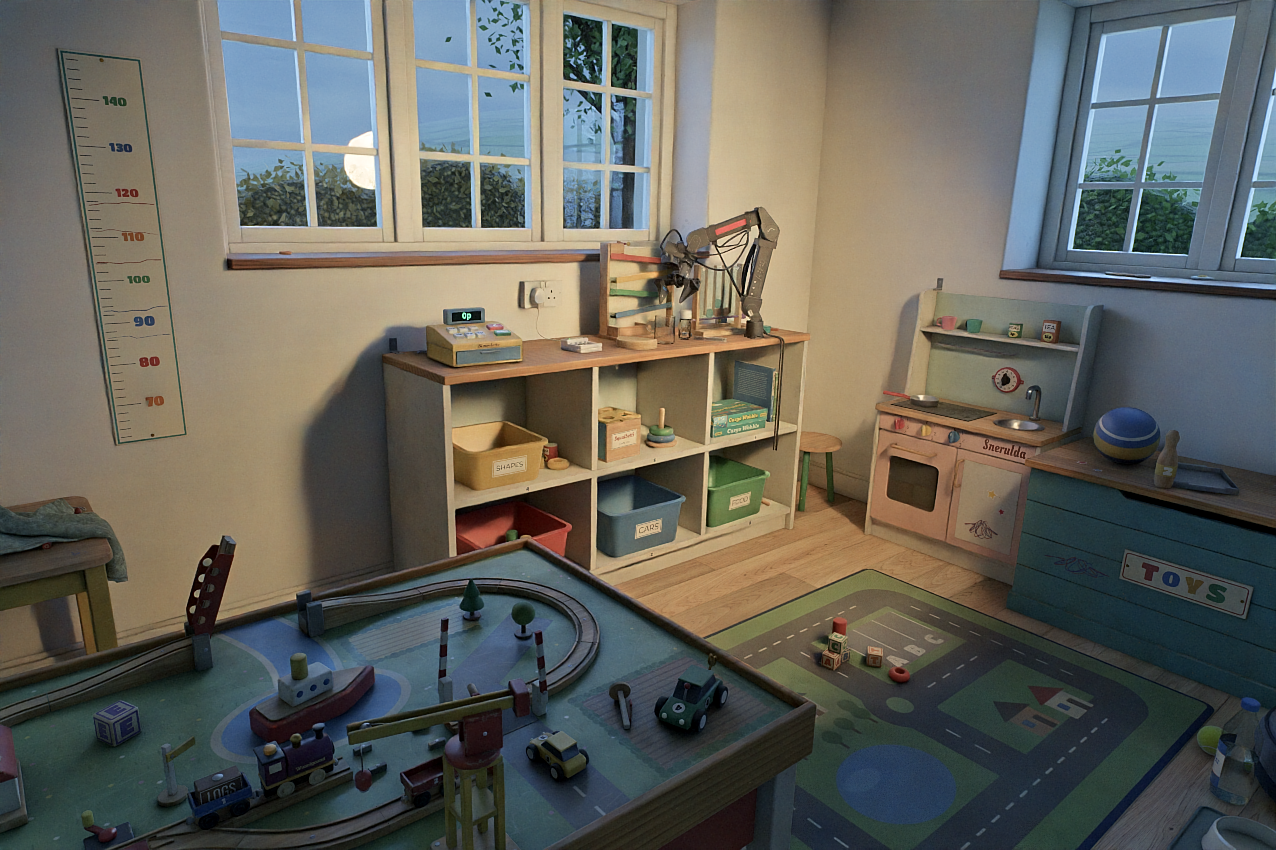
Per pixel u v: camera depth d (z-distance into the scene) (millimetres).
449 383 2075
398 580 1596
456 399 2533
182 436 2078
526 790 1031
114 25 1813
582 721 1173
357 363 2335
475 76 2622
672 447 2727
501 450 2243
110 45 1816
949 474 2821
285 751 994
